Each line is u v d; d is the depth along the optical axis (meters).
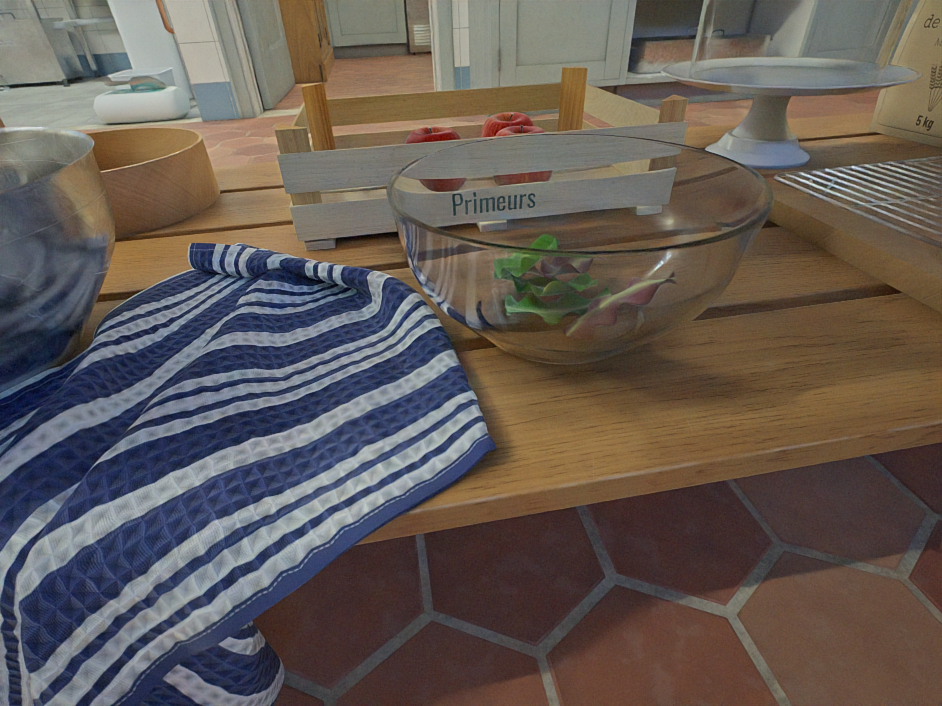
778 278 0.424
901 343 0.343
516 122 0.619
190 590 0.225
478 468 0.267
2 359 0.287
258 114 2.312
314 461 0.272
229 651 0.254
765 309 0.404
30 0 3.173
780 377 0.319
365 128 2.013
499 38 1.860
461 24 2.218
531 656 0.395
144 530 0.230
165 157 0.559
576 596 0.432
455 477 0.258
